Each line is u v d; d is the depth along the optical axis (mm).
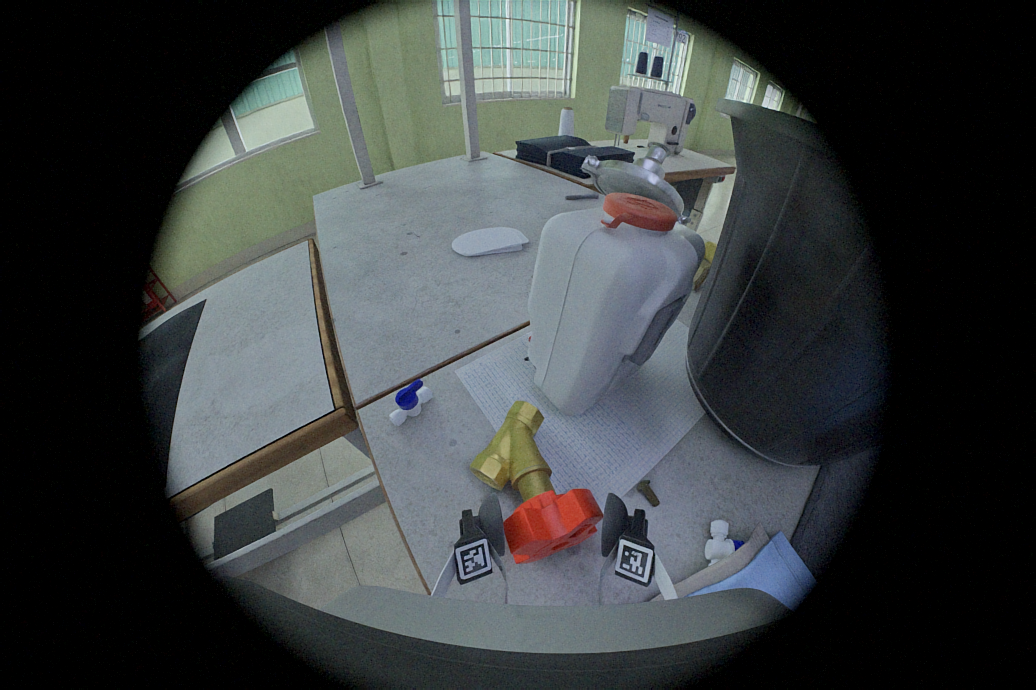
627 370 265
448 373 318
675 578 181
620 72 2792
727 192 3105
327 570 722
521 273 445
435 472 245
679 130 1053
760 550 169
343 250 522
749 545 169
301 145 1797
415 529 213
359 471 899
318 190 2120
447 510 224
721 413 247
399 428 274
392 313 388
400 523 215
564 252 181
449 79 2099
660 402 288
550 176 793
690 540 199
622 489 232
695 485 230
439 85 2067
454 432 271
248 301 428
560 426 274
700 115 4011
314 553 751
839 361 126
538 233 537
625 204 172
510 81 2405
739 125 157
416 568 193
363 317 385
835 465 218
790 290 143
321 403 292
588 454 255
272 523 729
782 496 212
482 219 585
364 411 286
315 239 2228
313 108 1700
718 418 257
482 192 701
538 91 2648
